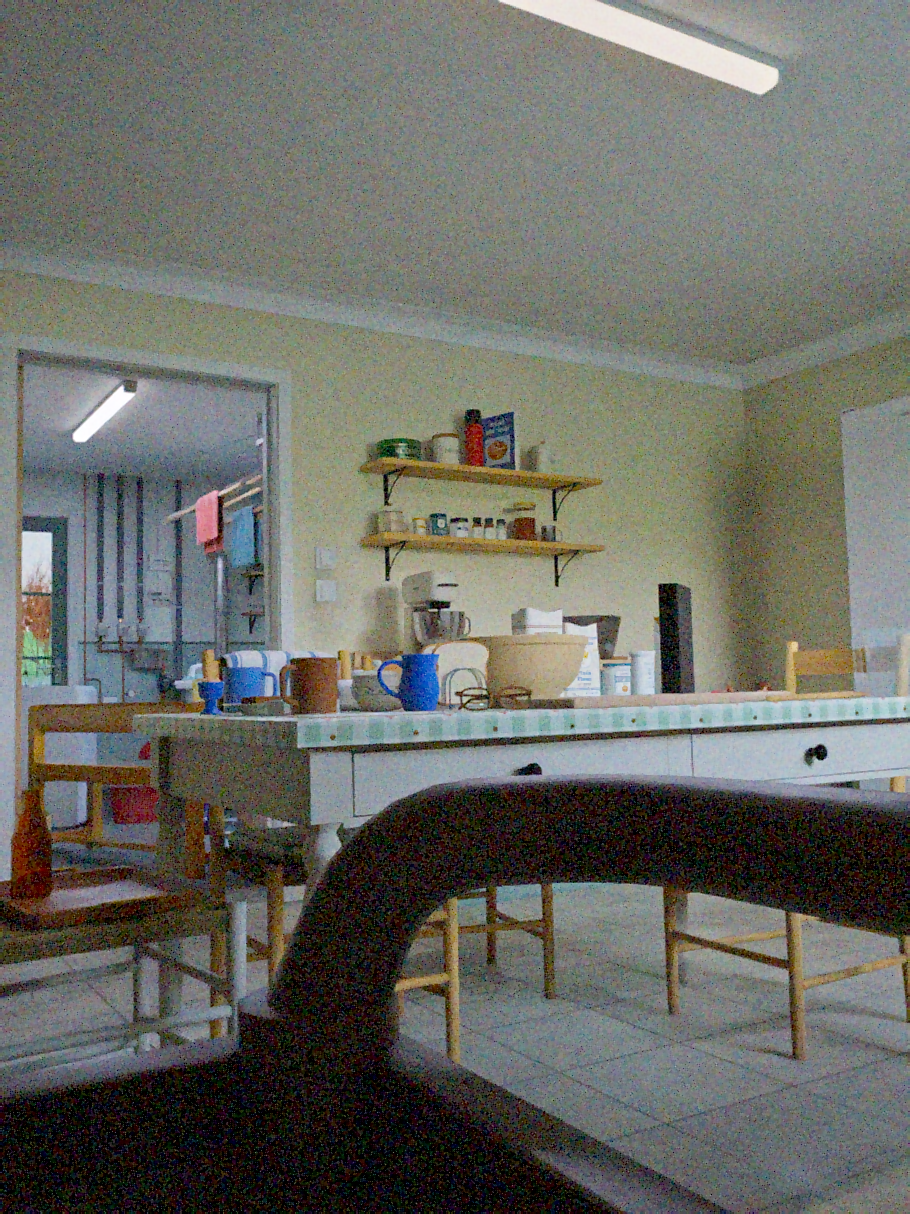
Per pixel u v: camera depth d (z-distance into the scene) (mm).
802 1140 1909
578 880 217
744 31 2710
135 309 4087
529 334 4949
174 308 4164
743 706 1985
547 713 1763
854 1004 2703
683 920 2934
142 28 2639
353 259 4082
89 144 3187
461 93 2962
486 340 4877
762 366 5515
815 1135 1929
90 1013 2783
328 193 3537
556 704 1851
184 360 4154
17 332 3864
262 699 1936
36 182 3413
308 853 1586
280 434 4332
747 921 3674
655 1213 134
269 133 3149
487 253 4056
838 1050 2370
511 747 1780
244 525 6962
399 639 4549
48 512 7698
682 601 2279
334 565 4414
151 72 2827
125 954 3414
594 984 2943
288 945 206
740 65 2763
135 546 8008
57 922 1642
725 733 2023
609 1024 2592
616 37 2611
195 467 7730
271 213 3674
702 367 5504
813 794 181
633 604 5207
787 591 5400
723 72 2772
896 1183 1737
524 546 4664
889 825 163
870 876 163
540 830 211
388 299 4508
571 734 1846
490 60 2810
